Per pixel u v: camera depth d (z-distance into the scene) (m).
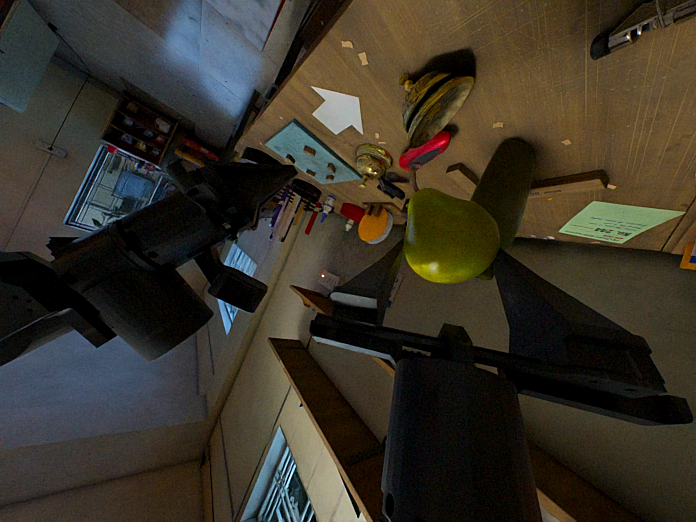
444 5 0.214
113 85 2.887
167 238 0.172
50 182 2.861
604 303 0.485
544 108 0.269
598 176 0.317
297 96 0.431
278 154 0.768
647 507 0.374
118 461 1.423
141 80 2.414
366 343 0.131
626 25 0.170
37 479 1.213
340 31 0.278
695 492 0.350
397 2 0.226
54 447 1.228
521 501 0.068
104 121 3.028
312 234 1.639
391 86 0.325
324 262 1.386
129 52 1.967
